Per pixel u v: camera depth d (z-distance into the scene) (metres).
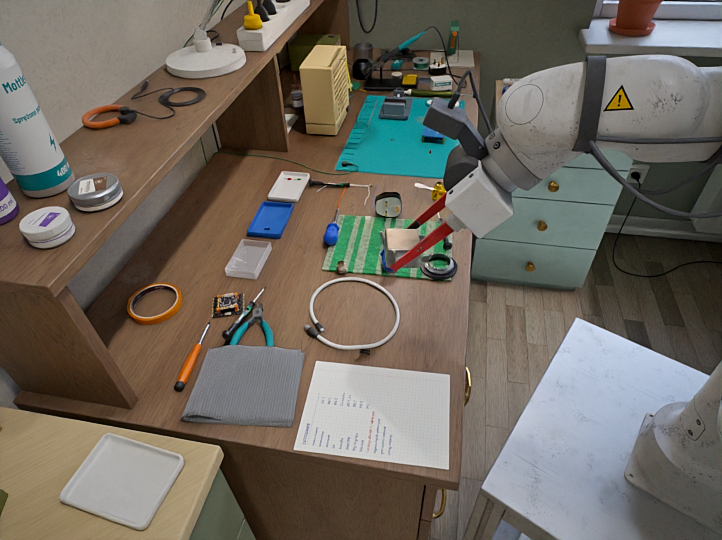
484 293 1.909
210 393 0.709
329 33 1.773
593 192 1.554
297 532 0.929
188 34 1.137
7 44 0.693
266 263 0.943
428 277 0.894
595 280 1.944
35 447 0.611
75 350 0.626
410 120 1.366
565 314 1.817
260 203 1.092
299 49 1.603
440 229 0.560
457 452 0.651
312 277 0.910
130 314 0.838
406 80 1.519
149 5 0.988
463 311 0.836
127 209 0.636
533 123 0.448
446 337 0.795
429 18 1.728
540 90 0.443
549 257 1.763
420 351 0.776
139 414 0.708
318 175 1.172
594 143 0.413
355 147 1.263
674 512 0.646
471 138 0.532
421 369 0.751
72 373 0.672
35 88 0.746
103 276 0.942
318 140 1.300
